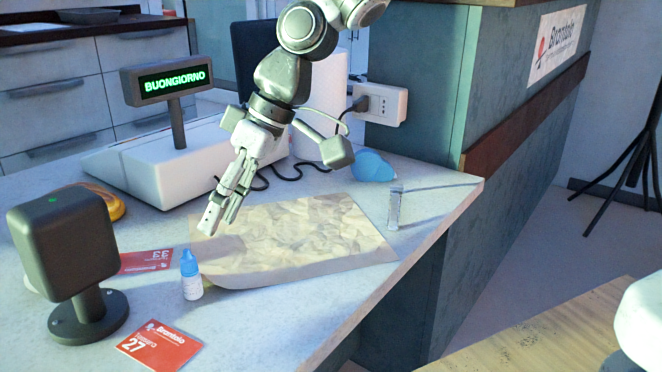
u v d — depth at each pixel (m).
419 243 0.682
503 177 1.332
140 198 0.779
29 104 1.775
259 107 0.402
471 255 1.266
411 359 1.227
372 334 1.287
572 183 2.493
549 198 2.417
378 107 0.943
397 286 1.158
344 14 0.376
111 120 2.089
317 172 0.916
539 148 1.749
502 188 1.365
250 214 0.756
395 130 0.990
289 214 0.757
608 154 2.339
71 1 2.177
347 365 1.378
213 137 0.826
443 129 0.919
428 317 1.132
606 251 1.957
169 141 0.806
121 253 0.646
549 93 1.528
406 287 1.141
